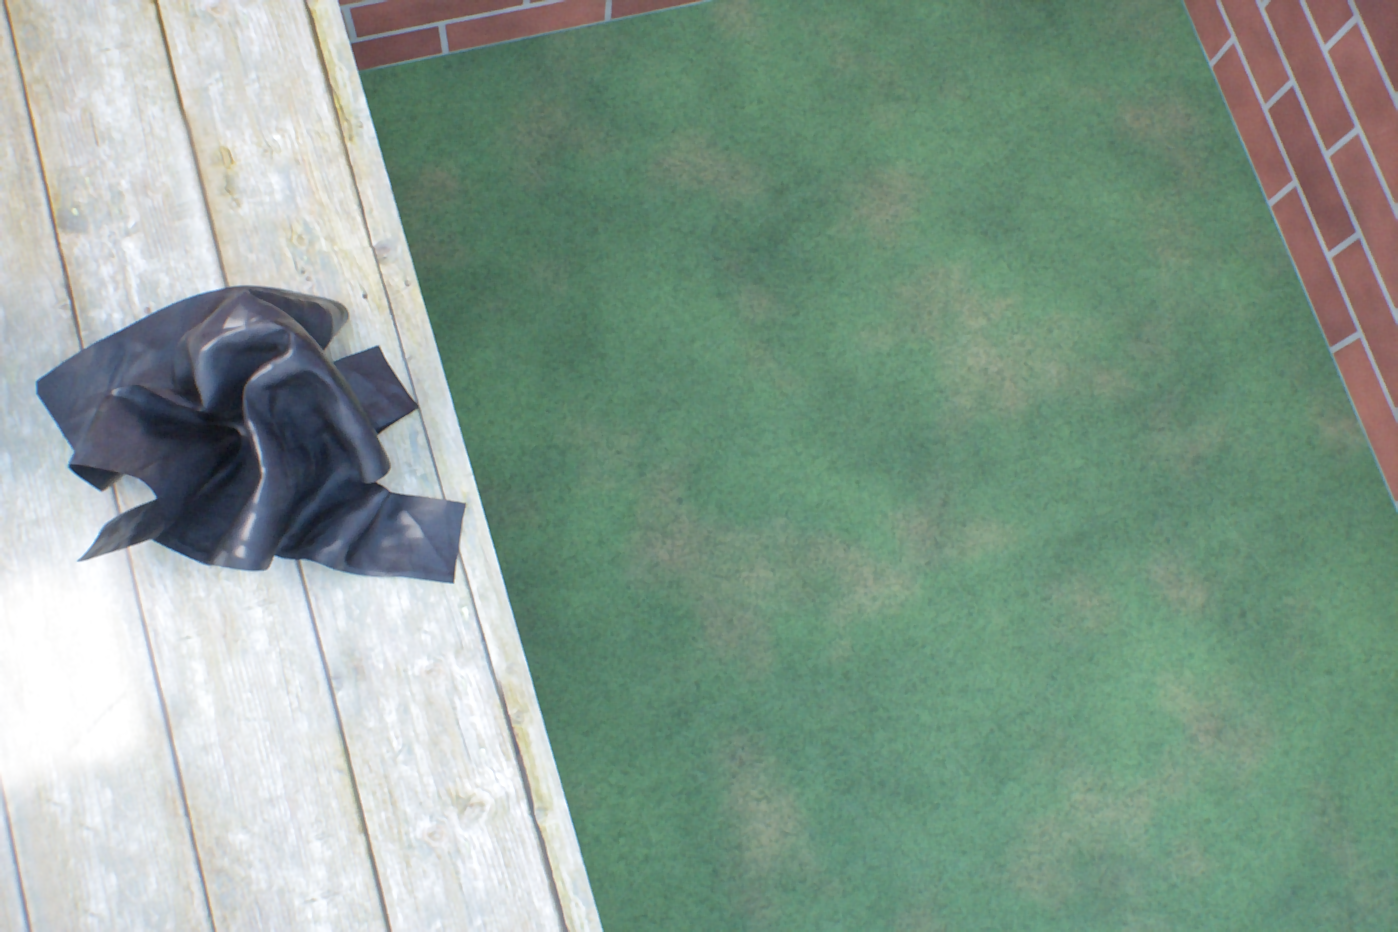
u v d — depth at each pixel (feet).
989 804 5.360
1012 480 5.723
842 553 5.553
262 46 3.293
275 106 3.257
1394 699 5.674
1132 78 6.308
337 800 2.868
